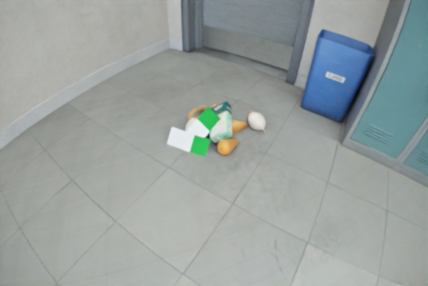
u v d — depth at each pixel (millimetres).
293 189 846
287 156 973
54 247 609
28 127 1035
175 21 1660
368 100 823
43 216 684
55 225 668
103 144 977
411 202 789
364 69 914
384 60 691
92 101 1230
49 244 612
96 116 1126
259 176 888
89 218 708
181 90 1331
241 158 955
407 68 648
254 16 1457
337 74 1007
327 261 634
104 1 1133
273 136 1066
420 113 702
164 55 1731
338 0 978
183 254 650
